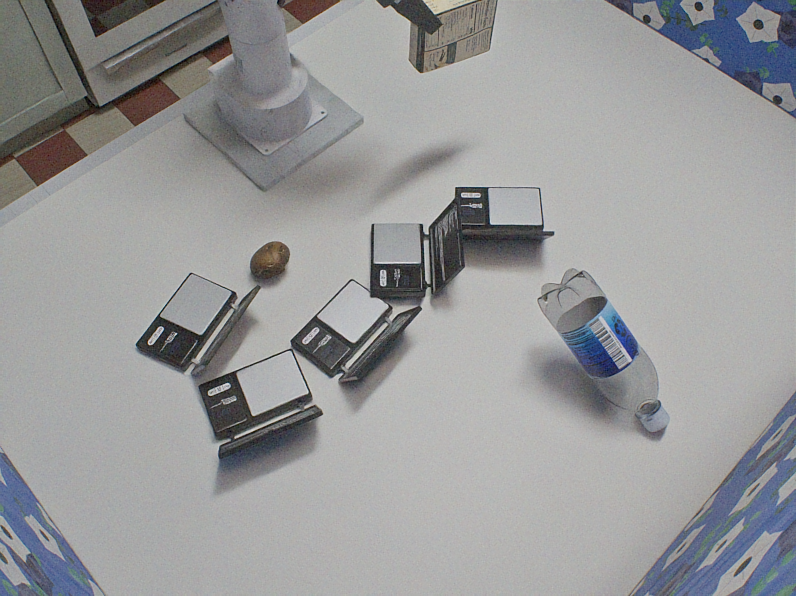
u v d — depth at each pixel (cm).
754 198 109.2
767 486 61.0
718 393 93.4
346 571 82.6
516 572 82.5
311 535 84.6
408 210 108.4
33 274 102.8
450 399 93.0
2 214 108.5
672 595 59.9
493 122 117.2
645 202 108.9
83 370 95.3
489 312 99.5
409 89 121.0
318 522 85.4
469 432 90.8
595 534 84.6
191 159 113.4
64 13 197.6
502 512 85.9
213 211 108.3
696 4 118.6
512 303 100.2
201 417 92.0
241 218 107.7
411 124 117.1
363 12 130.5
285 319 99.0
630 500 86.6
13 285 101.9
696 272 102.6
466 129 116.5
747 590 41.5
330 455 89.4
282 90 107.7
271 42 99.9
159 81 240.7
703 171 111.9
